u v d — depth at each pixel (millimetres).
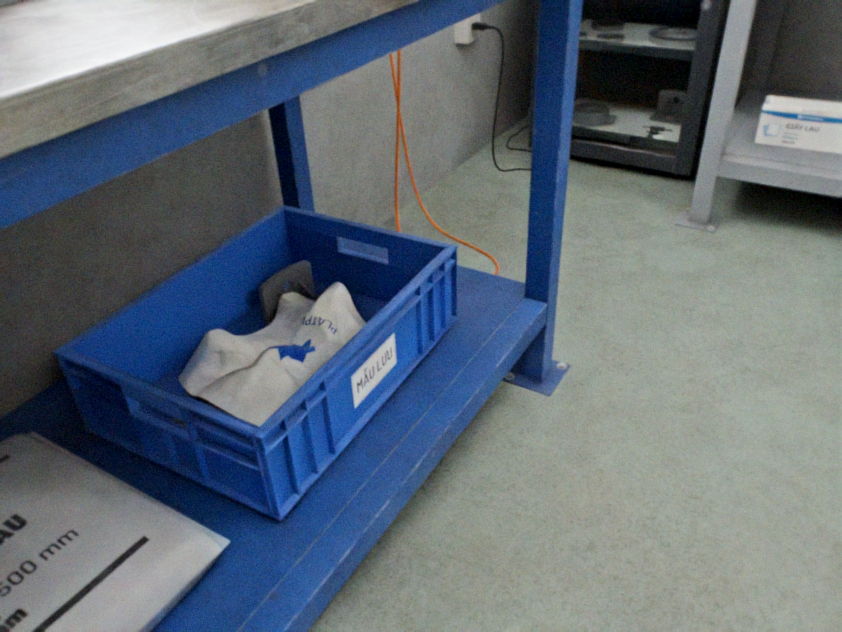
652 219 2029
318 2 539
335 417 1017
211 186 1464
